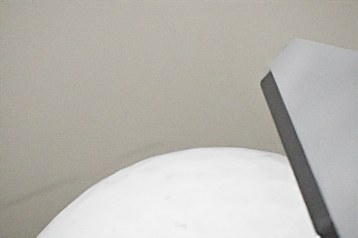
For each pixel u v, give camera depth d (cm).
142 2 8.4
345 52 6.2
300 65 6.9
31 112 8.9
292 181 6.8
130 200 6.7
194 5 8.4
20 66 8.7
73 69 8.7
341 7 8.5
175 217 6.3
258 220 6.3
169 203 6.5
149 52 8.6
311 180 5.3
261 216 6.3
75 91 8.8
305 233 6.3
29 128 9.0
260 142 9.1
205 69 8.7
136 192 6.7
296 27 8.6
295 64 7.1
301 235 6.2
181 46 8.6
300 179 5.5
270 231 6.2
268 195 6.5
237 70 8.8
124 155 9.2
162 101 8.9
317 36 8.6
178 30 8.5
